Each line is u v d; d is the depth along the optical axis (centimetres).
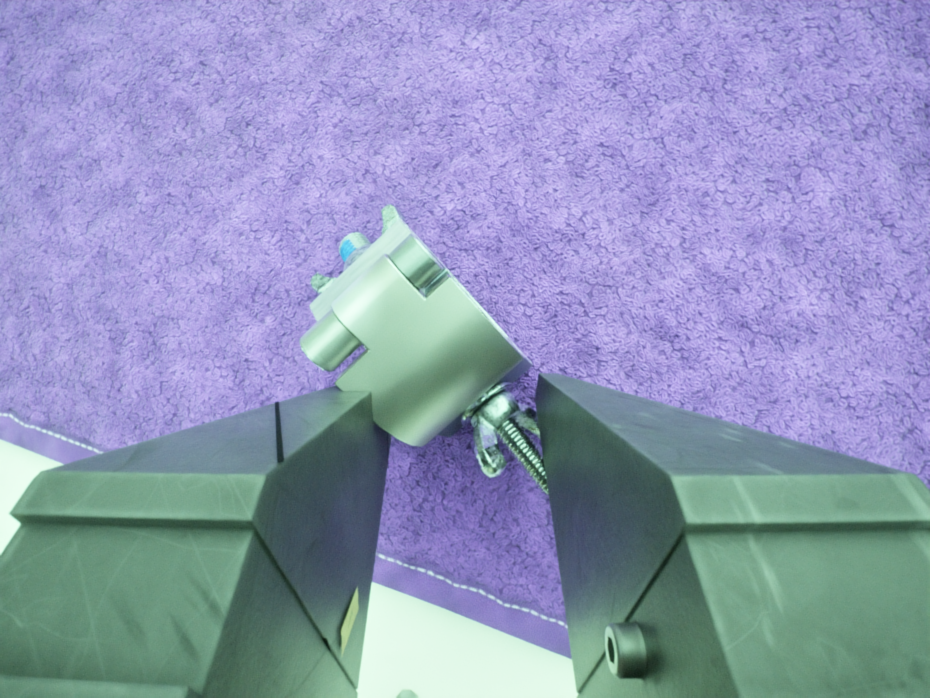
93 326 17.4
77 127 17.5
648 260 14.3
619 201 14.4
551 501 11.6
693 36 14.0
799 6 13.6
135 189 17.1
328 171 15.9
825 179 13.5
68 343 17.6
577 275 14.6
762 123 13.8
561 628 14.7
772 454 5.5
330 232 15.9
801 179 13.6
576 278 14.6
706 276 14.0
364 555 9.8
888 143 13.2
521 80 14.9
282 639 5.5
